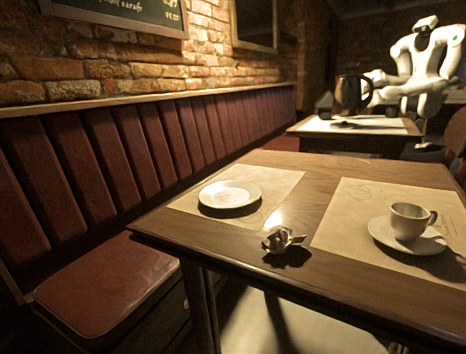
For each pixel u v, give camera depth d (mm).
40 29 899
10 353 924
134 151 1133
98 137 987
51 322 731
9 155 759
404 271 366
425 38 1581
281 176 761
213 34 1799
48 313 701
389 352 919
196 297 636
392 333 305
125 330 660
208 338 695
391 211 416
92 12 989
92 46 1063
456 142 1359
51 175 847
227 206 569
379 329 312
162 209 603
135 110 1139
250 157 977
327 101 3523
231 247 446
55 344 807
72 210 905
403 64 1821
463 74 9128
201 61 1722
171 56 1466
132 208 1150
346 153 3391
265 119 2439
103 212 1006
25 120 785
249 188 661
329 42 5709
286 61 3576
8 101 846
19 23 847
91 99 1102
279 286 387
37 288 765
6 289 779
